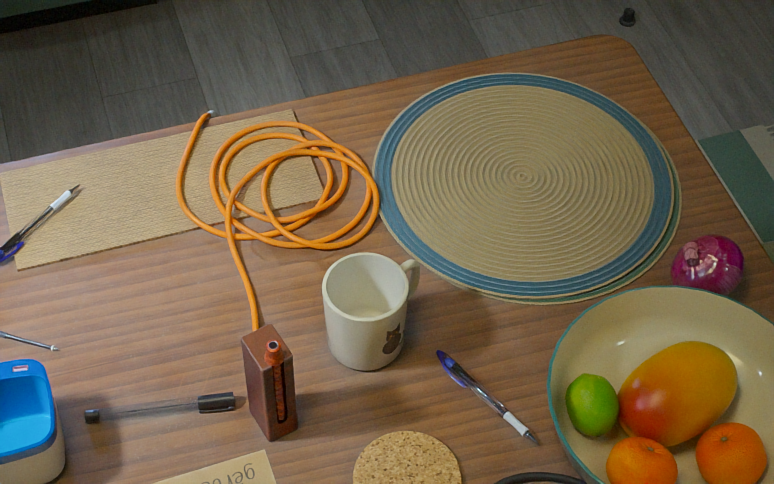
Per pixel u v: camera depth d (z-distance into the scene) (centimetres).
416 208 141.6
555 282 135.8
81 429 124.9
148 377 128.7
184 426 125.3
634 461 115.8
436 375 129.3
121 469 122.3
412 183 144.1
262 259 138.0
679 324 128.7
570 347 124.4
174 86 260.2
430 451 123.3
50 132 251.9
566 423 122.2
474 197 143.0
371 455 122.9
